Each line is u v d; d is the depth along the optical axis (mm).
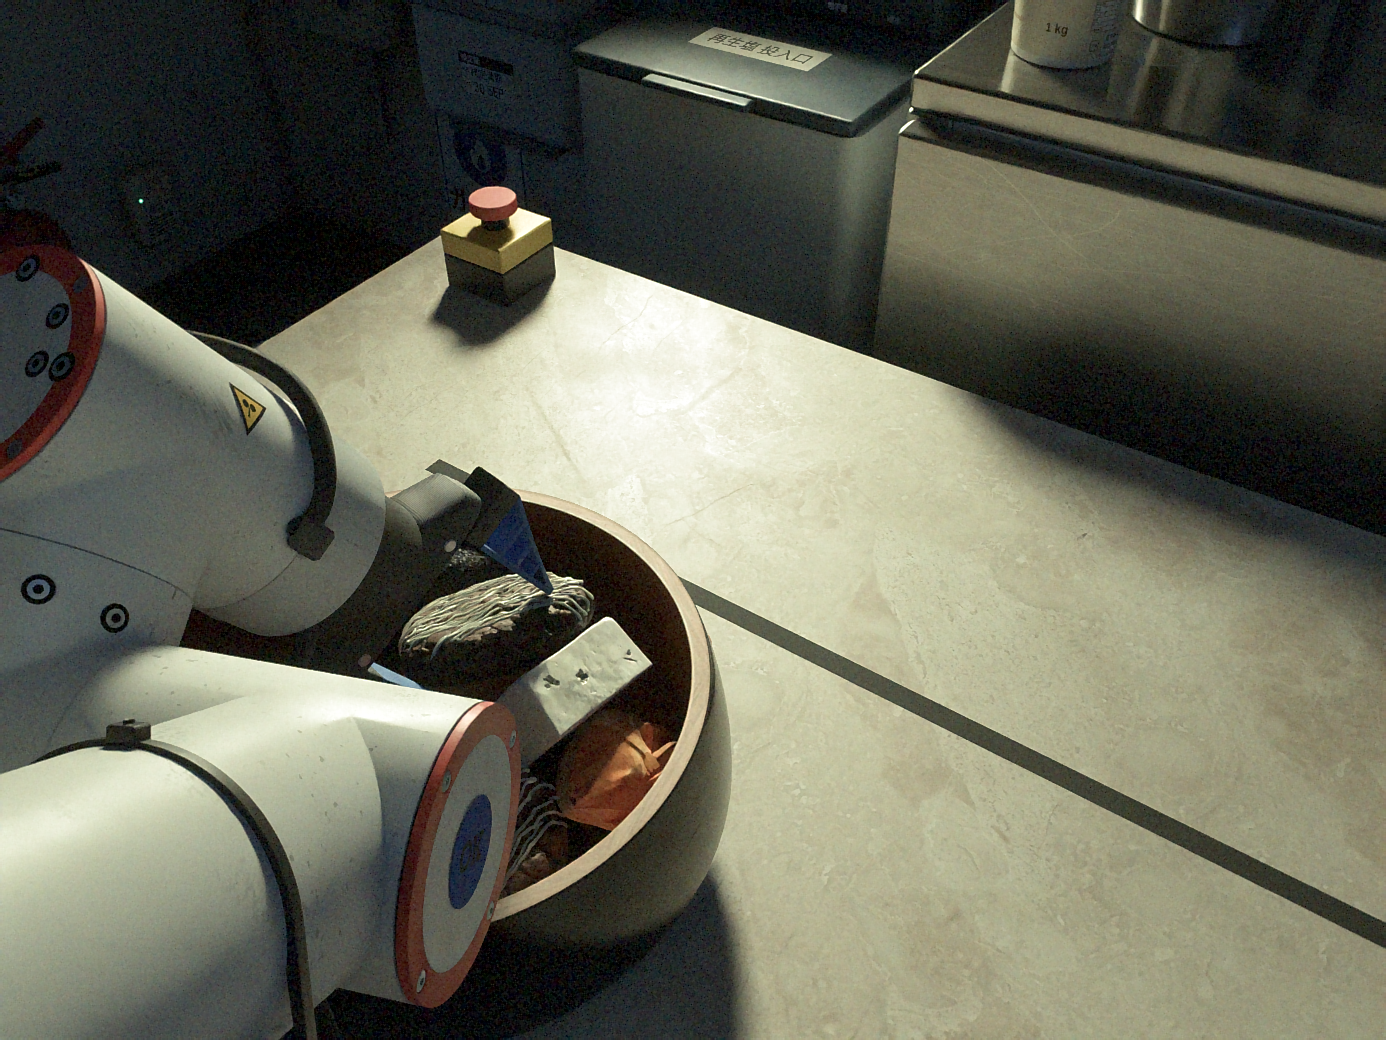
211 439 367
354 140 2243
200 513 367
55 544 331
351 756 291
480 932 342
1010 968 588
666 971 588
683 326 1011
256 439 385
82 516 336
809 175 1150
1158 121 864
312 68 2196
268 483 390
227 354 414
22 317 344
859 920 608
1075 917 608
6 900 183
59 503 335
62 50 1945
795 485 858
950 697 714
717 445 892
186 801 233
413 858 285
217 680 319
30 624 325
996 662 733
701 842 557
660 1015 572
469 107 1741
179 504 358
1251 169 834
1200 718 700
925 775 672
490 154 2060
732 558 803
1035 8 916
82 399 327
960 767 676
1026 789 665
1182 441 949
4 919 180
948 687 719
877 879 625
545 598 589
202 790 239
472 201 1011
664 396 938
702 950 596
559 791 555
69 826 206
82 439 331
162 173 2139
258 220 2393
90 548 336
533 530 690
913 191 958
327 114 2245
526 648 566
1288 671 726
